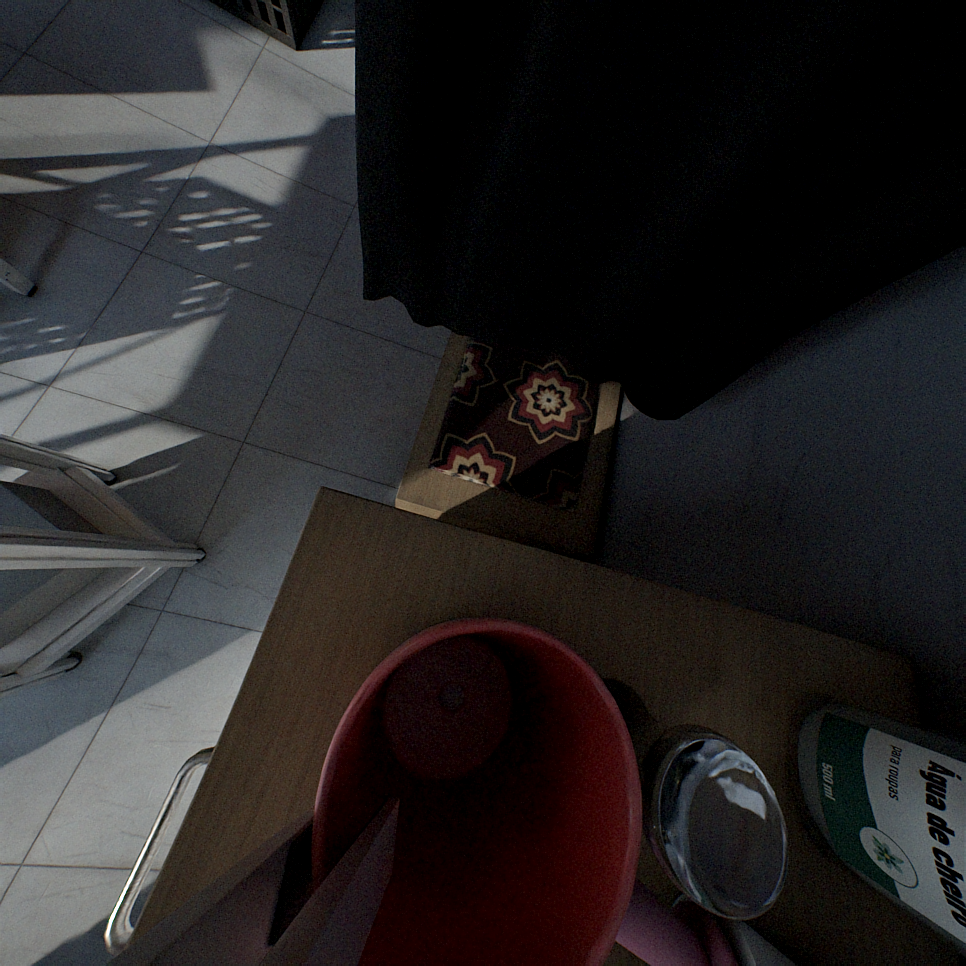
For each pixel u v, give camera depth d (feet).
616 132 0.793
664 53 0.687
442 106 0.863
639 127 0.786
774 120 0.716
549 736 0.579
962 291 1.094
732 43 0.684
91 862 2.604
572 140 0.807
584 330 1.372
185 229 3.723
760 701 0.827
